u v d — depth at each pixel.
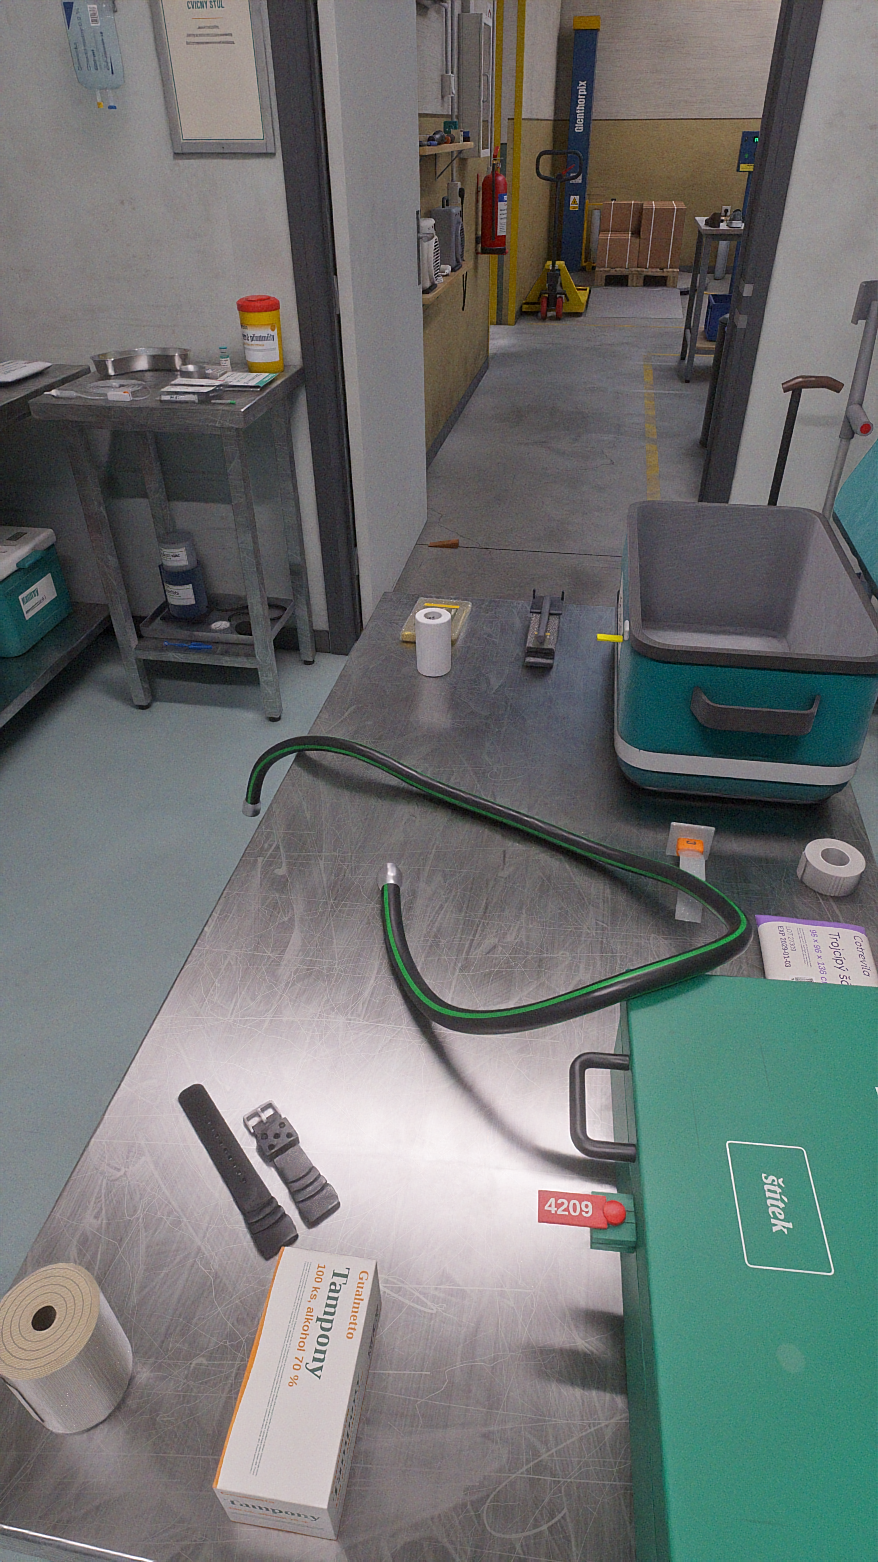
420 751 0.971
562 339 6.849
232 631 2.479
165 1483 0.448
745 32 8.515
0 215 2.198
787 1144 0.483
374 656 1.145
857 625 0.873
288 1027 0.674
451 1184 0.574
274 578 2.678
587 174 9.193
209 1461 0.455
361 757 0.919
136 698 2.507
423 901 0.783
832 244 1.940
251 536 2.142
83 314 2.307
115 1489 0.446
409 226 2.903
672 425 4.880
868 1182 0.465
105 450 2.524
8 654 2.360
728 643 1.150
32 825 2.117
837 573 0.955
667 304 7.920
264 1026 0.675
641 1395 0.430
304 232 2.093
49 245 2.220
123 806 2.174
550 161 9.168
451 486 4.082
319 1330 0.455
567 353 6.430
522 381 5.739
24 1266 0.534
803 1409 0.384
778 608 1.153
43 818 2.138
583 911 0.772
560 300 7.411
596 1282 0.525
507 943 0.742
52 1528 0.434
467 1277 0.527
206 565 2.692
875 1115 0.497
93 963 1.766
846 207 1.896
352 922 0.763
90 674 2.700
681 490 4.016
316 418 2.353
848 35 1.733
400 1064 0.647
